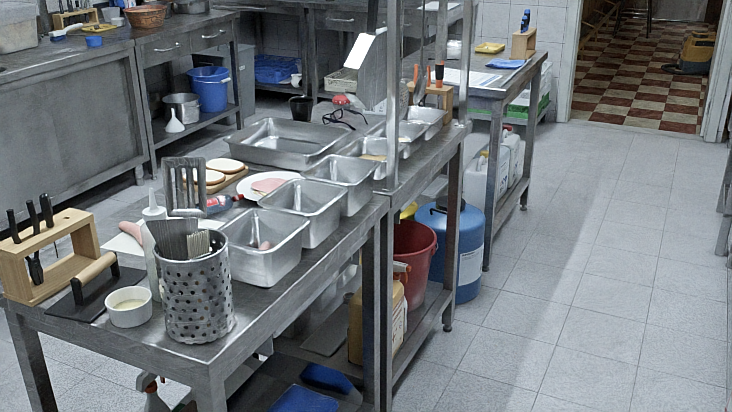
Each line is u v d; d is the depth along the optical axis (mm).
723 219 3188
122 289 1324
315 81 5161
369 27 1751
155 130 4350
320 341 2337
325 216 1555
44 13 3844
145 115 3995
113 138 3815
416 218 2856
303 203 1678
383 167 1891
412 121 2181
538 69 3398
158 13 4030
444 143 2182
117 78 3762
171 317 1300
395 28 1674
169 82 5025
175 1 4201
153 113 4541
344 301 2570
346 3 4844
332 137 2148
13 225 1312
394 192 1837
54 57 3391
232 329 1271
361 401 2039
